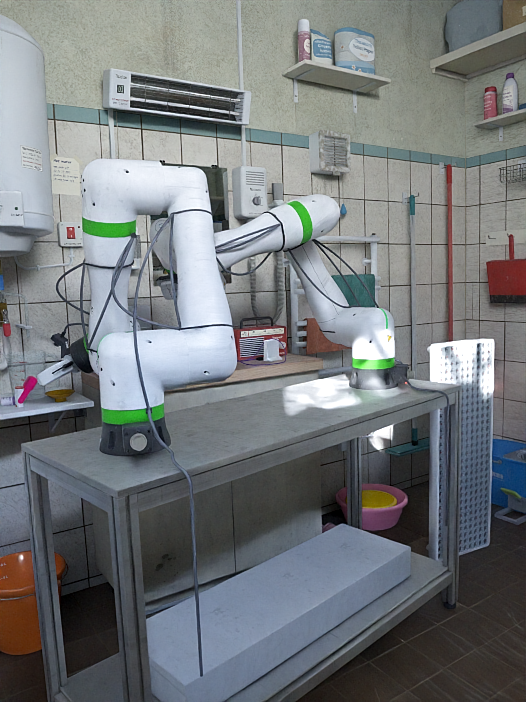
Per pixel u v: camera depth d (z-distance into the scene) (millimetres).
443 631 1791
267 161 2398
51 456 1207
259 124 2363
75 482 1121
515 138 2824
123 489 1004
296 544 2199
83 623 1902
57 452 1235
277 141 2417
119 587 1038
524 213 2826
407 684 1559
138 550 1033
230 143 2297
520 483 2636
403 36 2763
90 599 2051
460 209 3088
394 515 2521
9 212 1475
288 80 2422
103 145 2022
